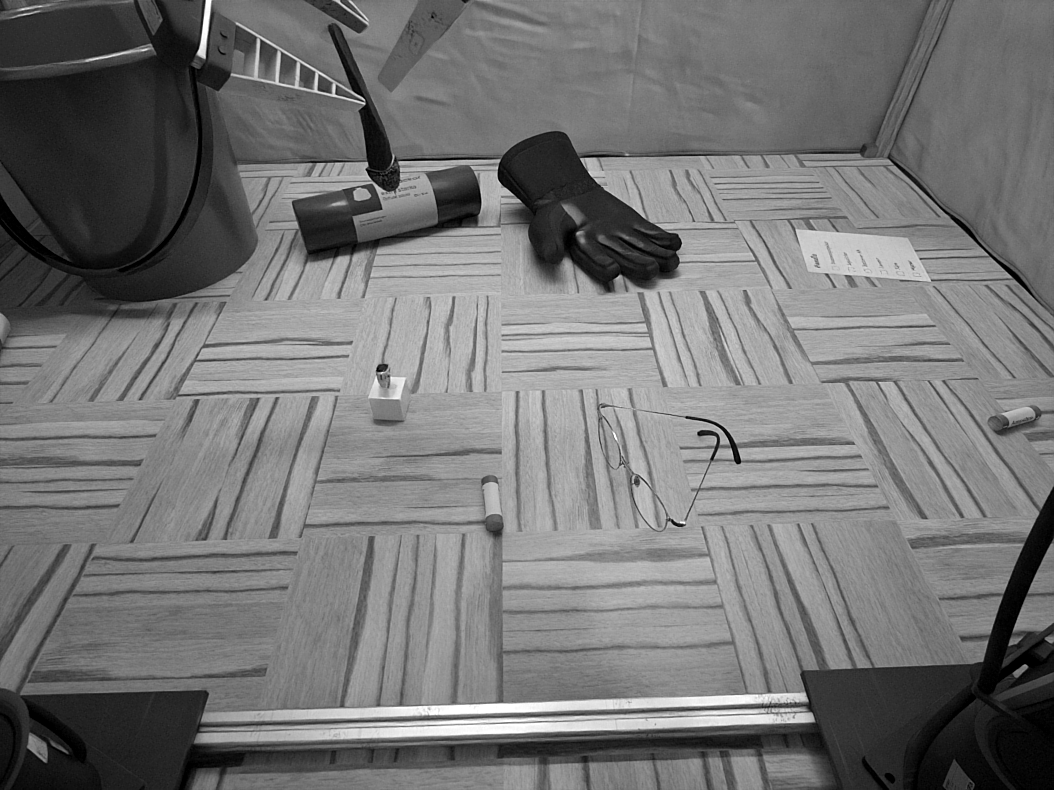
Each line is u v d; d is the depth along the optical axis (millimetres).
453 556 483
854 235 824
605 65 914
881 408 595
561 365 642
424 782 373
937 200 889
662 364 642
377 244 815
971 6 814
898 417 586
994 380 622
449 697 408
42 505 519
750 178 947
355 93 408
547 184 800
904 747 357
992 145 788
